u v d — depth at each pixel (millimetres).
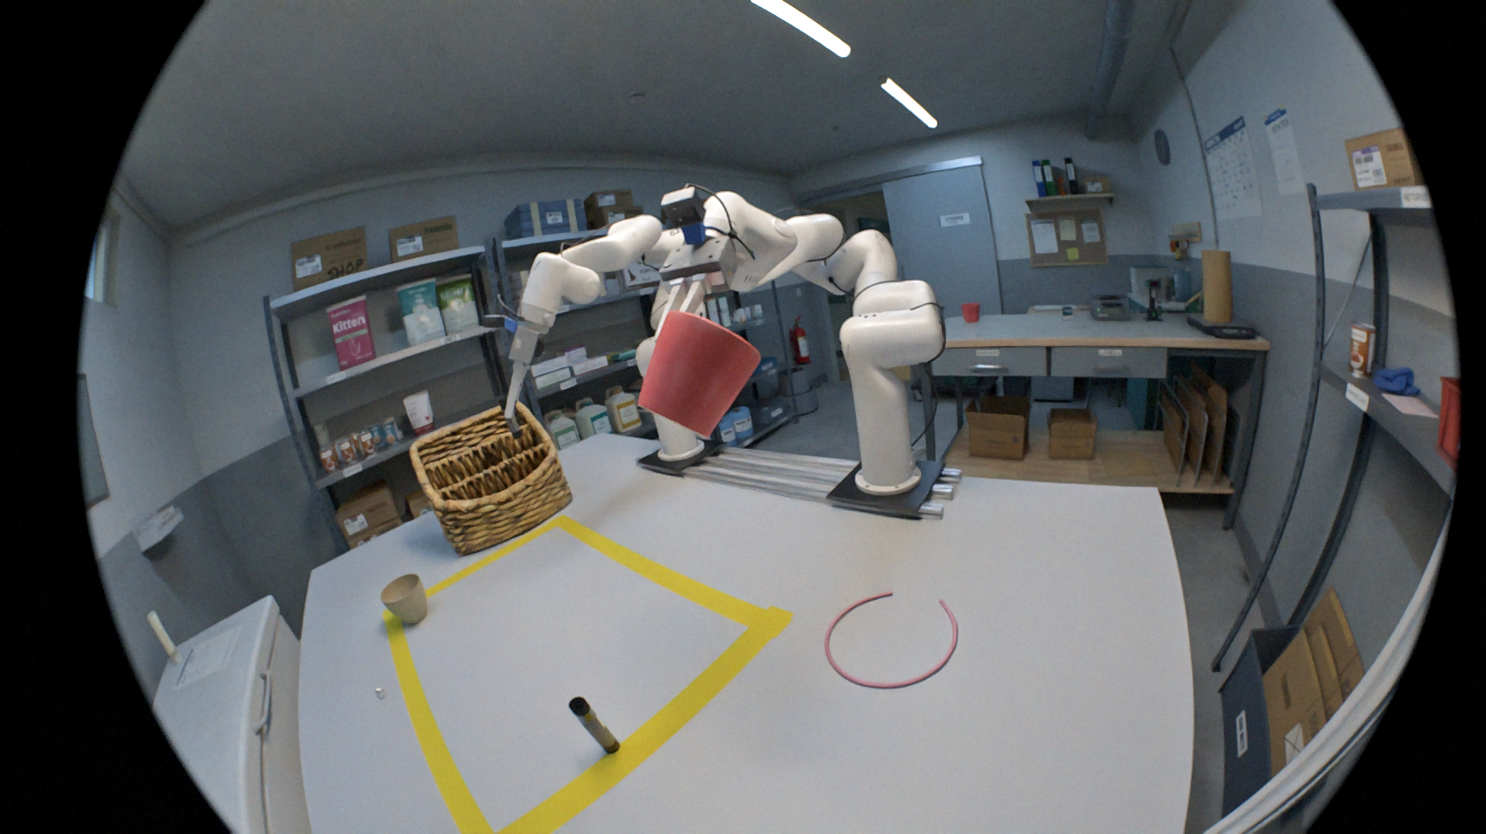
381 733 283
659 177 3088
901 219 3859
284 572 1062
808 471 910
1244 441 1032
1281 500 722
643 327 3073
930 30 1513
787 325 4502
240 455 923
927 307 671
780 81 2089
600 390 2802
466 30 864
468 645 494
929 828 211
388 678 389
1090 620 371
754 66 1852
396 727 303
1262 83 411
